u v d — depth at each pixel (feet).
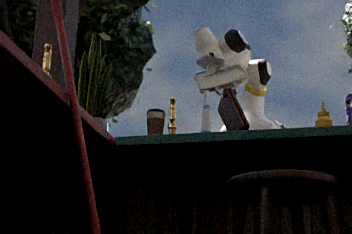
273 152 7.365
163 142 7.187
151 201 8.392
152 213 8.338
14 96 5.962
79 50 25.767
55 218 8.017
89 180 5.790
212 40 8.754
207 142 7.088
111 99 27.626
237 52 8.932
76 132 5.961
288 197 6.372
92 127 6.739
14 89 5.802
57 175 8.602
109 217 8.462
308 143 7.021
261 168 8.004
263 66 9.996
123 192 8.526
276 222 7.930
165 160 7.792
